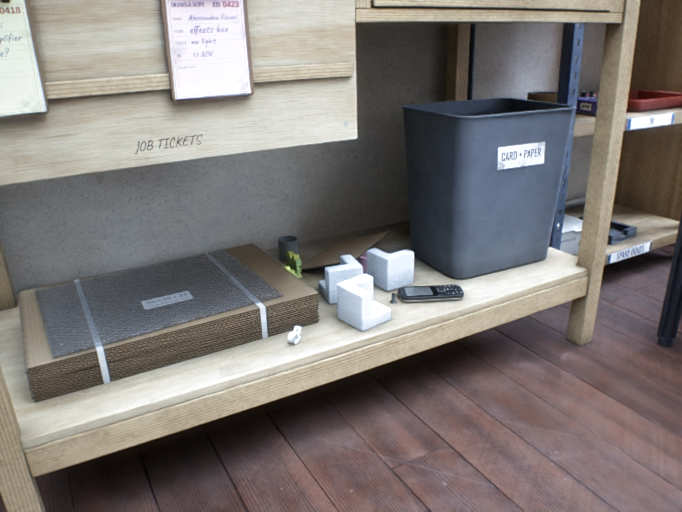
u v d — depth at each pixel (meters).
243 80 0.754
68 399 0.865
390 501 0.916
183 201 1.372
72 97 0.664
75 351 0.880
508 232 1.252
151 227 1.354
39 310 1.021
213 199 1.407
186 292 1.077
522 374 1.249
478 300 1.151
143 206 1.329
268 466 1.002
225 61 0.735
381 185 1.639
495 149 1.148
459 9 0.895
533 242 1.300
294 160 1.481
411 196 1.327
